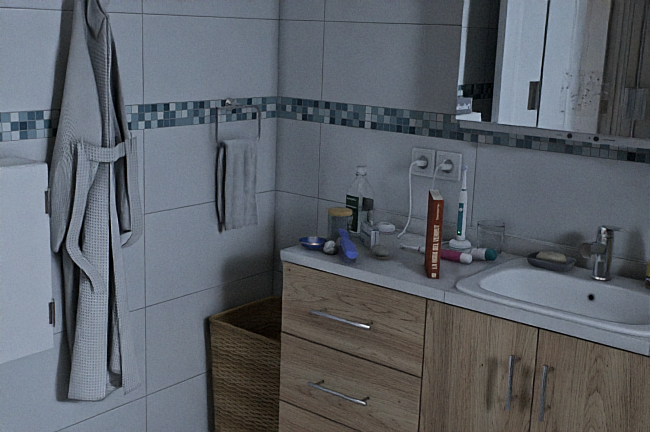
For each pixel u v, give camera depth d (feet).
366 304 7.521
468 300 6.835
